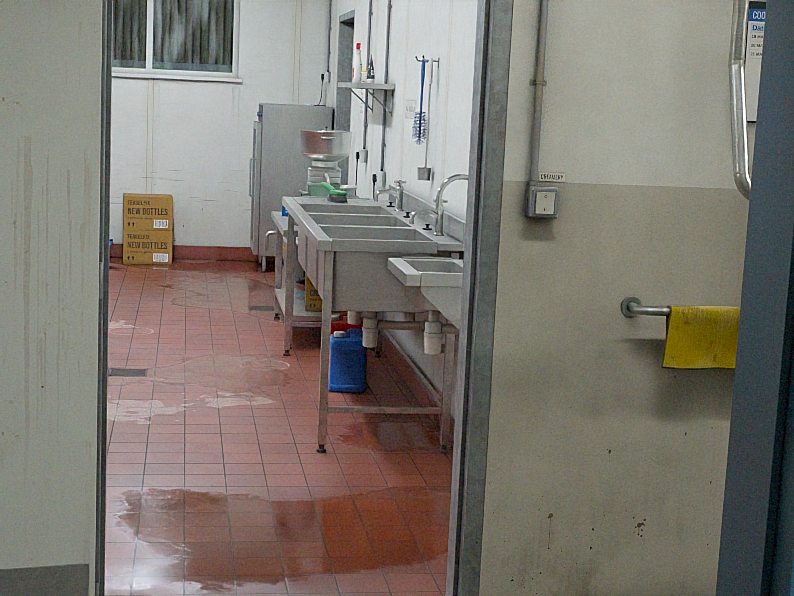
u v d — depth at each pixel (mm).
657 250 3514
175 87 11263
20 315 3199
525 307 3484
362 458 5551
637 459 3598
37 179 3163
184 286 9974
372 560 4354
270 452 5578
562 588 3624
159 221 11042
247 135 11416
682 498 3636
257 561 4297
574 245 3478
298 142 10754
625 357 3548
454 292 4911
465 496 3552
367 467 5423
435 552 4458
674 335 3474
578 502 3592
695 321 3474
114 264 10976
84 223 3216
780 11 1554
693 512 3647
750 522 1605
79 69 3155
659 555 3652
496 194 3426
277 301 8760
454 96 5965
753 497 1598
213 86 11309
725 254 3545
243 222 11527
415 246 5508
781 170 1542
